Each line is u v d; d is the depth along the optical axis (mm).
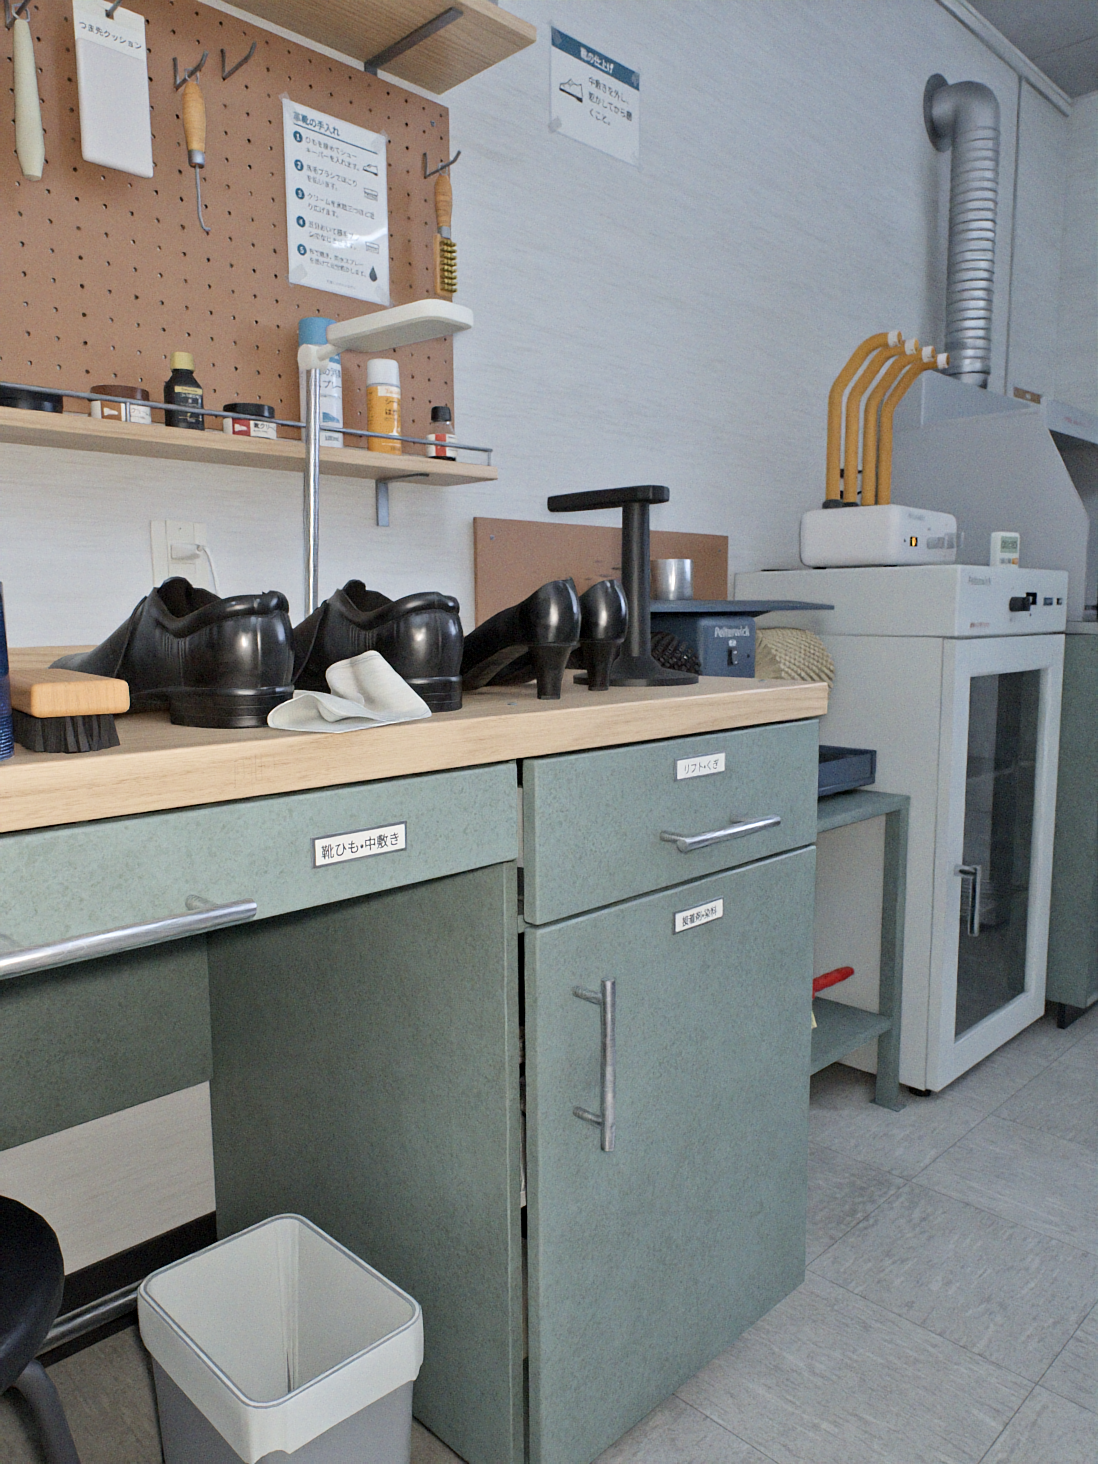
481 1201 980
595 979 951
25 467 1176
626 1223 1015
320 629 925
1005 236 2907
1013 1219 1567
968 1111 1903
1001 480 2265
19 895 593
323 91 1372
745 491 2147
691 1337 1111
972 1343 1304
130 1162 1334
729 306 2057
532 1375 954
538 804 881
